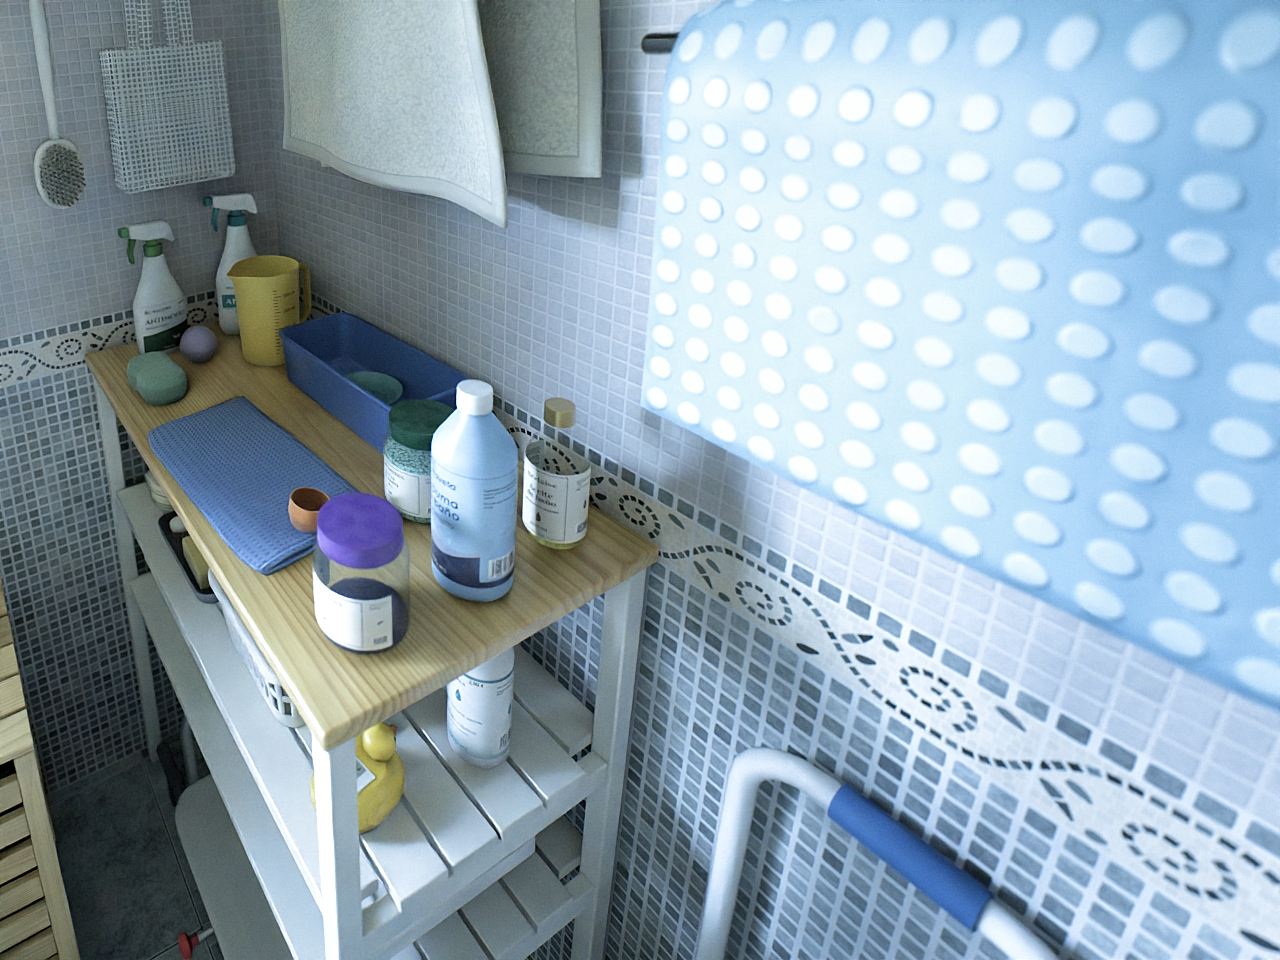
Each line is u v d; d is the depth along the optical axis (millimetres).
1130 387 320
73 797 1406
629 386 710
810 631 583
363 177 887
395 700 564
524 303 823
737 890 657
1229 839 375
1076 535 345
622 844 821
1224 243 287
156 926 1181
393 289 1062
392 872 669
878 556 527
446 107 749
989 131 348
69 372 1257
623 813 811
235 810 924
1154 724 400
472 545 629
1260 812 363
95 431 1302
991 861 485
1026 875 467
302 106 1009
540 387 822
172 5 1209
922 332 391
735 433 503
